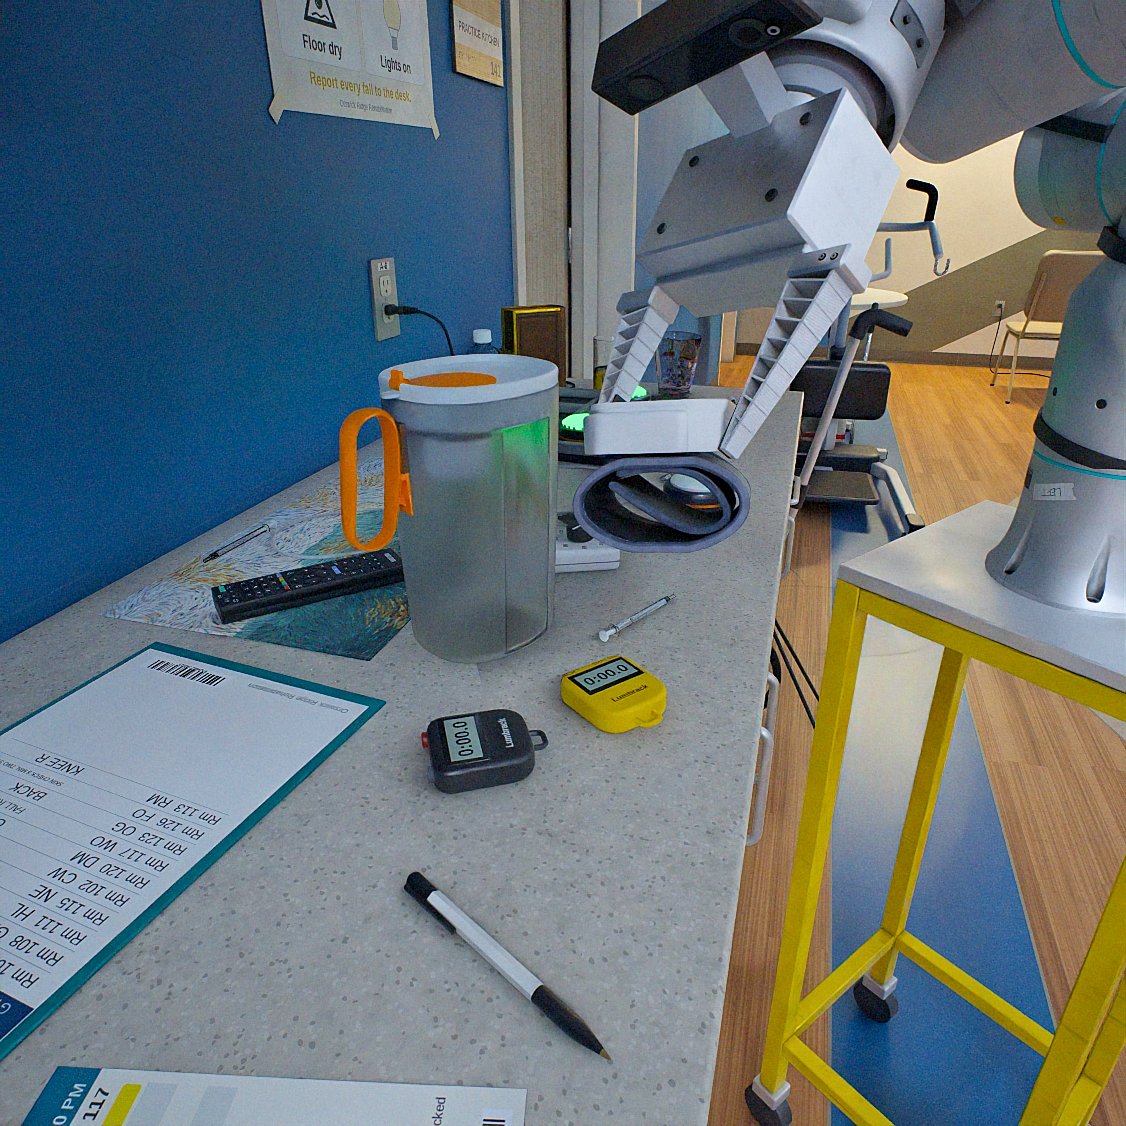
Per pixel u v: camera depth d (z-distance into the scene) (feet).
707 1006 1.193
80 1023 1.166
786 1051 3.489
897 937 4.000
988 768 6.199
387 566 2.465
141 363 2.555
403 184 3.999
